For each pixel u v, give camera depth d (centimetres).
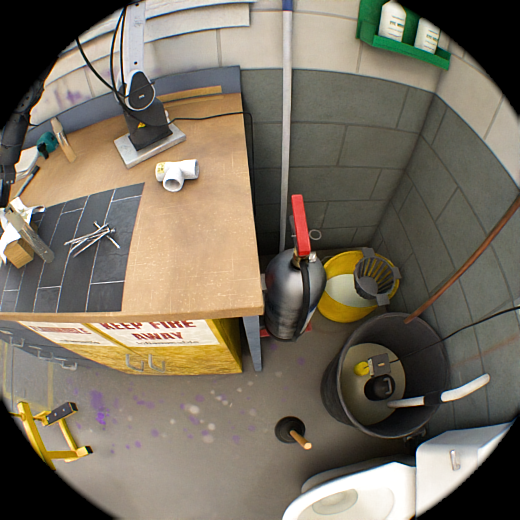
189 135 53.7
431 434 79.1
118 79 38.4
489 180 52.0
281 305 62.6
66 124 58.8
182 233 40.0
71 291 34.7
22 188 48.6
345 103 72.7
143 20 27.3
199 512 79.2
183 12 39.8
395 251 118.9
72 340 59.2
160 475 88.8
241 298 34.8
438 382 77.4
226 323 72.5
